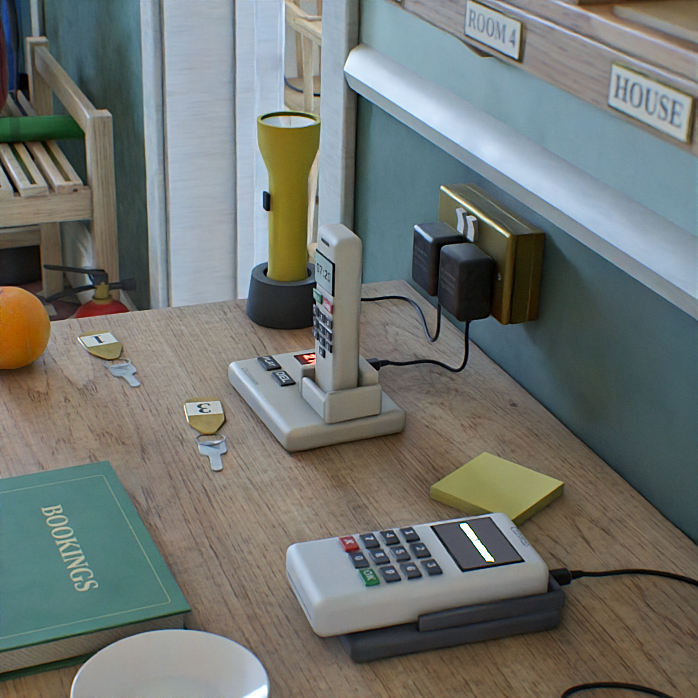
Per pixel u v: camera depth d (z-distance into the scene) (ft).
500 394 4.239
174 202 8.286
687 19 2.034
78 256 11.011
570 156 3.869
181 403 4.132
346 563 3.107
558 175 3.861
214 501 3.636
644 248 3.470
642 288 3.613
